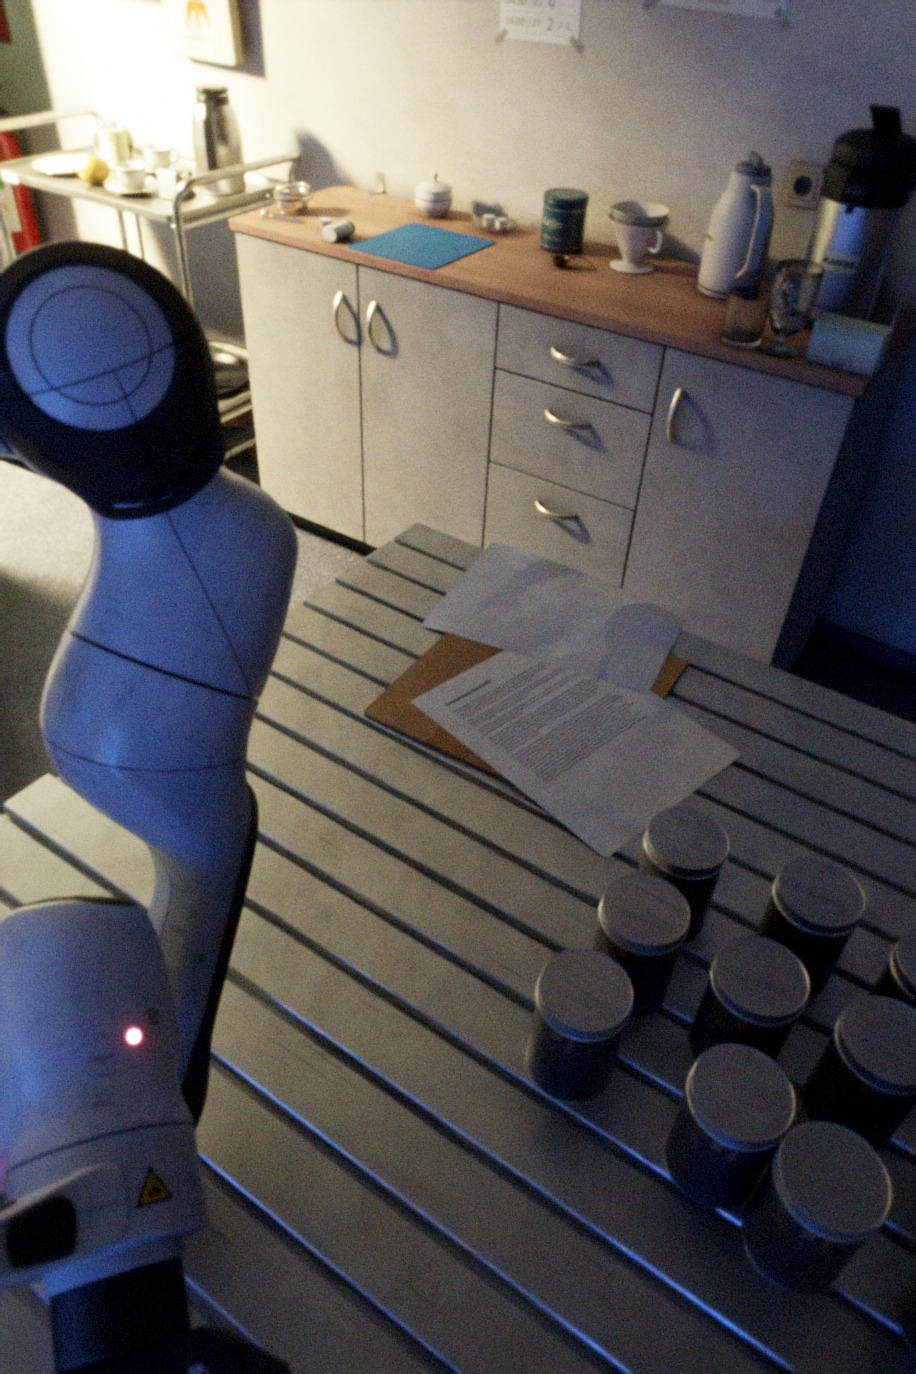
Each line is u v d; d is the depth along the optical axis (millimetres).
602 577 2391
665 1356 601
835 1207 576
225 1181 680
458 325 2241
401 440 2526
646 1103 723
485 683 1074
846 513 2300
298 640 1133
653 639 1147
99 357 410
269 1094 718
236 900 589
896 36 1881
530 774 970
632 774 978
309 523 2992
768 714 1058
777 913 757
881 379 1971
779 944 714
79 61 3069
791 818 944
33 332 405
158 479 453
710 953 824
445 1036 771
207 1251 636
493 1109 715
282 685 1066
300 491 2852
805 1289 626
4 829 899
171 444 442
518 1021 770
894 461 2305
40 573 2780
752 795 965
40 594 2703
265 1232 646
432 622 1160
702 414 2019
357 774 985
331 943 818
